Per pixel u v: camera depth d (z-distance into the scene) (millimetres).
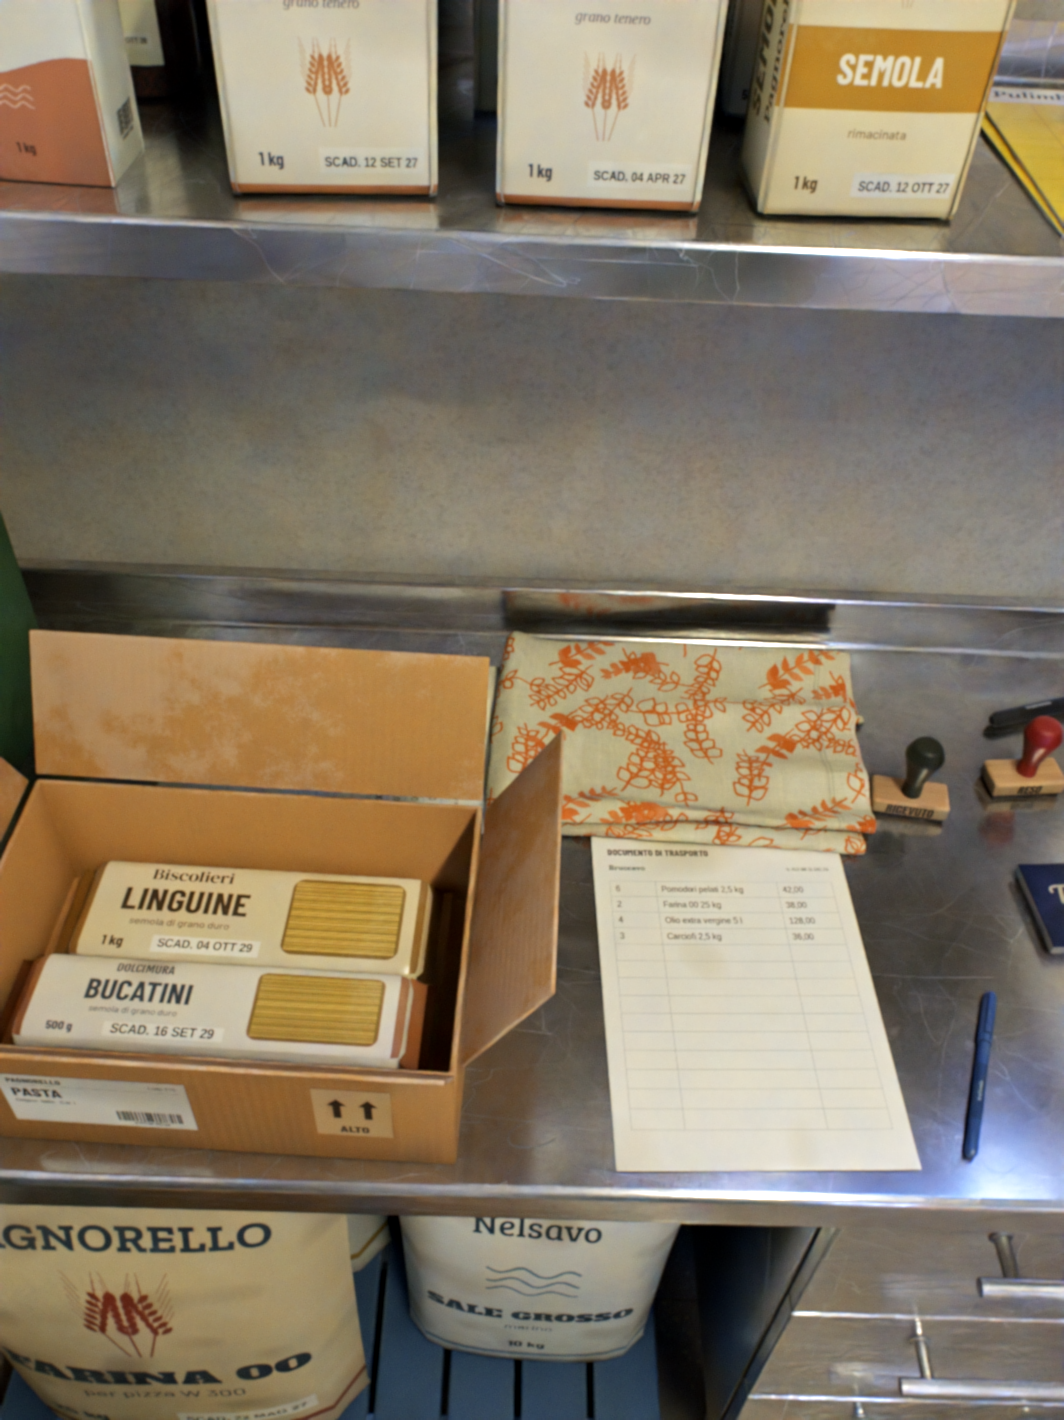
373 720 875
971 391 1048
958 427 1073
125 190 673
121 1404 1235
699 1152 833
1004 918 987
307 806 896
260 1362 1166
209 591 1176
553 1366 1426
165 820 915
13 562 1029
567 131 647
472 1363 1425
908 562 1179
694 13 606
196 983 811
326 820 906
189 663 867
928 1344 1066
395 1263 1502
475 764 882
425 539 1166
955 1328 1037
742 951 953
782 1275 1043
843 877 1008
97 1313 1063
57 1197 818
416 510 1143
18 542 1174
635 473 1111
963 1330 1040
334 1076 629
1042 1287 866
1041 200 709
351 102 640
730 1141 840
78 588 1175
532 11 607
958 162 663
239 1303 1067
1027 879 998
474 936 803
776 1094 867
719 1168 825
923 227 681
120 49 667
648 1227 1196
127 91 682
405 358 1032
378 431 1083
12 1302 1063
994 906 995
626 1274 1235
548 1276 1231
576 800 1032
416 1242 1241
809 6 605
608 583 1180
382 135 654
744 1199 814
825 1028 906
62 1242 1011
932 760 1009
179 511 1146
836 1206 816
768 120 655
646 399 1057
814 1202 815
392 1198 813
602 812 1025
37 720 880
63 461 1109
